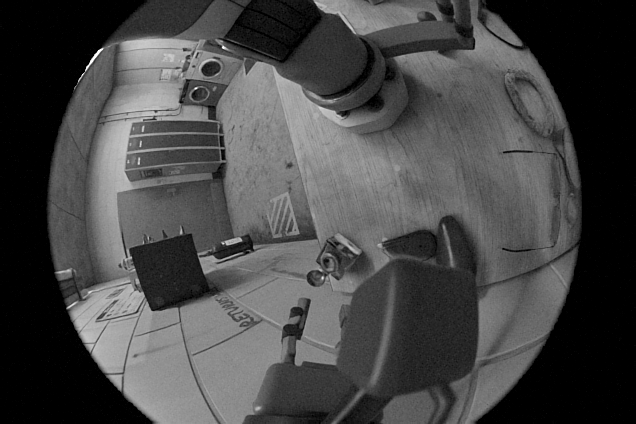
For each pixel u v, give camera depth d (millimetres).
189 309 377
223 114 2649
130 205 1472
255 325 295
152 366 86
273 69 360
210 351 190
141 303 370
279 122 1626
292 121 345
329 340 211
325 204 325
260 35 66
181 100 2151
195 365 143
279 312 336
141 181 1675
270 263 858
